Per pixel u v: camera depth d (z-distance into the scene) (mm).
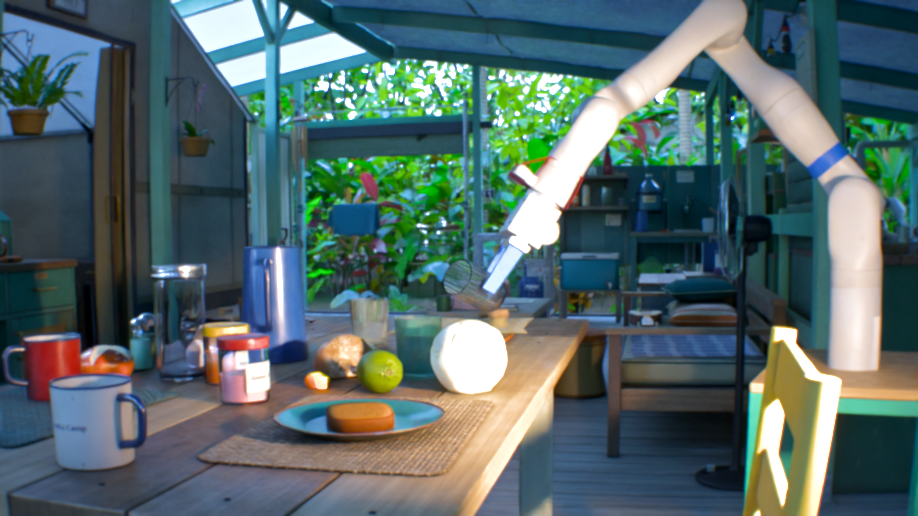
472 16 7274
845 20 4892
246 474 811
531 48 8028
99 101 4995
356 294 10466
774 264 4477
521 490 1707
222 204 6099
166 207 5019
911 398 1205
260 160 8918
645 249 8828
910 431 2829
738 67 1538
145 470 816
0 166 7014
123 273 5179
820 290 2775
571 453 3653
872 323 1389
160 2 4915
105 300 5063
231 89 6127
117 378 877
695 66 7712
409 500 734
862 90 7322
